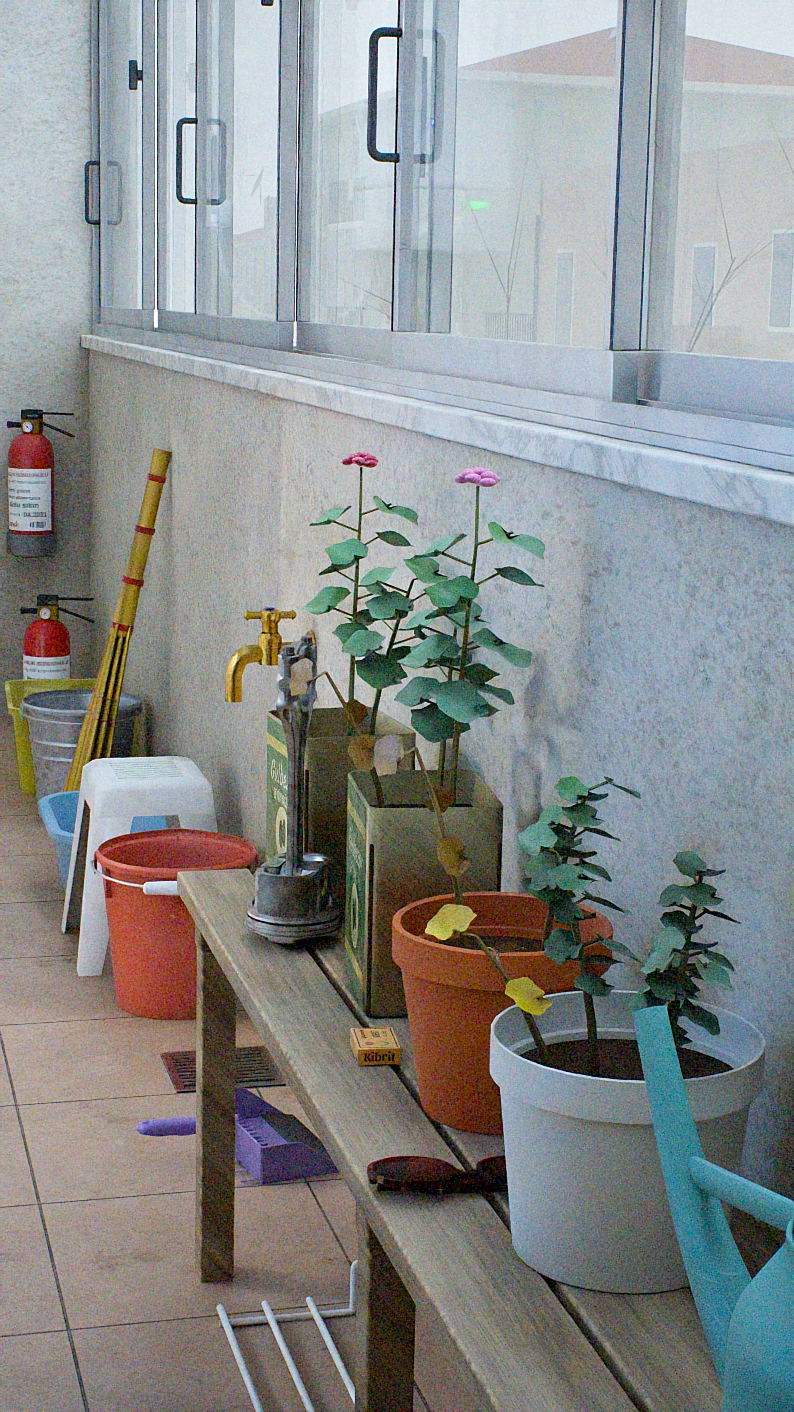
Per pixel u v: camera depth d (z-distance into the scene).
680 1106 1.241
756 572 1.544
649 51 1.842
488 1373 1.303
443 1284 1.419
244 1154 2.727
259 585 3.349
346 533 2.773
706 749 1.642
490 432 2.088
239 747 3.554
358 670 2.192
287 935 2.118
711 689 1.629
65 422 5.467
